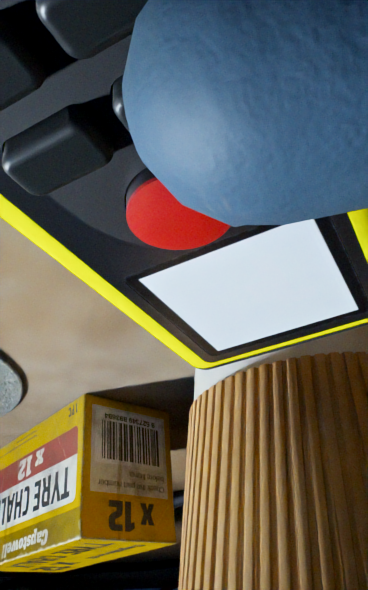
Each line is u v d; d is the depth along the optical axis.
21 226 0.071
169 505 0.192
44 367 0.172
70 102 0.055
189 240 0.070
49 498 0.188
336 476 0.117
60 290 0.136
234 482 0.128
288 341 0.104
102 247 0.075
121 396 0.197
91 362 0.172
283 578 0.108
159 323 0.095
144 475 0.191
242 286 0.086
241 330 0.099
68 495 0.179
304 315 0.095
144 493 0.187
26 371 0.174
